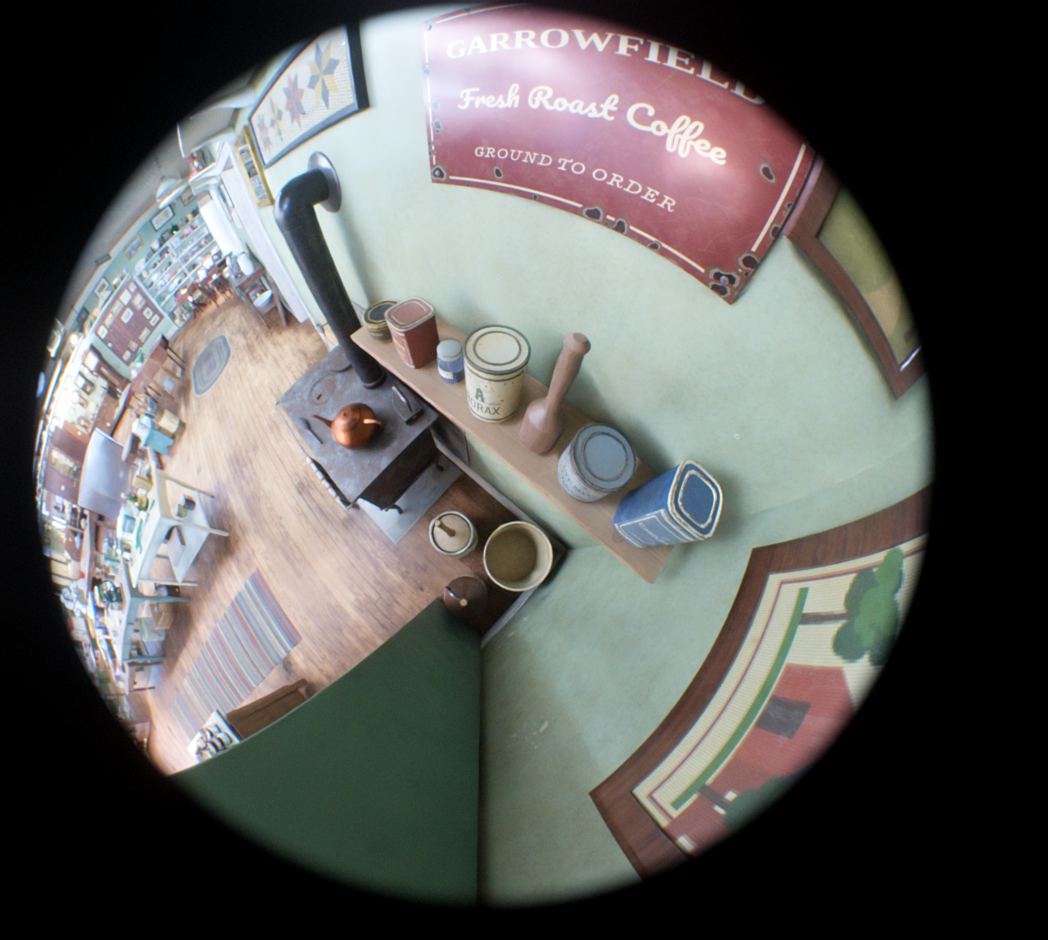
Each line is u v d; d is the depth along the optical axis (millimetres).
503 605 1434
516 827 119
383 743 253
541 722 372
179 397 2076
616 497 443
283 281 1832
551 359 460
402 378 539
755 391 205
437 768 254
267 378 2069
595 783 149
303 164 325
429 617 1045
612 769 158
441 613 1224
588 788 147
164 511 886
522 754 305
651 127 74
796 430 175
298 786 81
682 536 276
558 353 435
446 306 548
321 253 519
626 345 323
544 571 1211
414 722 359
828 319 75
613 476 363
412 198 327
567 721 324
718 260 144
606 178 154
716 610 259
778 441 207
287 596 1382
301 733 168
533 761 269
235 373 2133
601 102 73
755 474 267
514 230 290
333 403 1095
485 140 174
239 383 2071
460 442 1310
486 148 185
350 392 1115
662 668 268
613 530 421
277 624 1290
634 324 288
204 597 1263
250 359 2195
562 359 279
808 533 161
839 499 121
